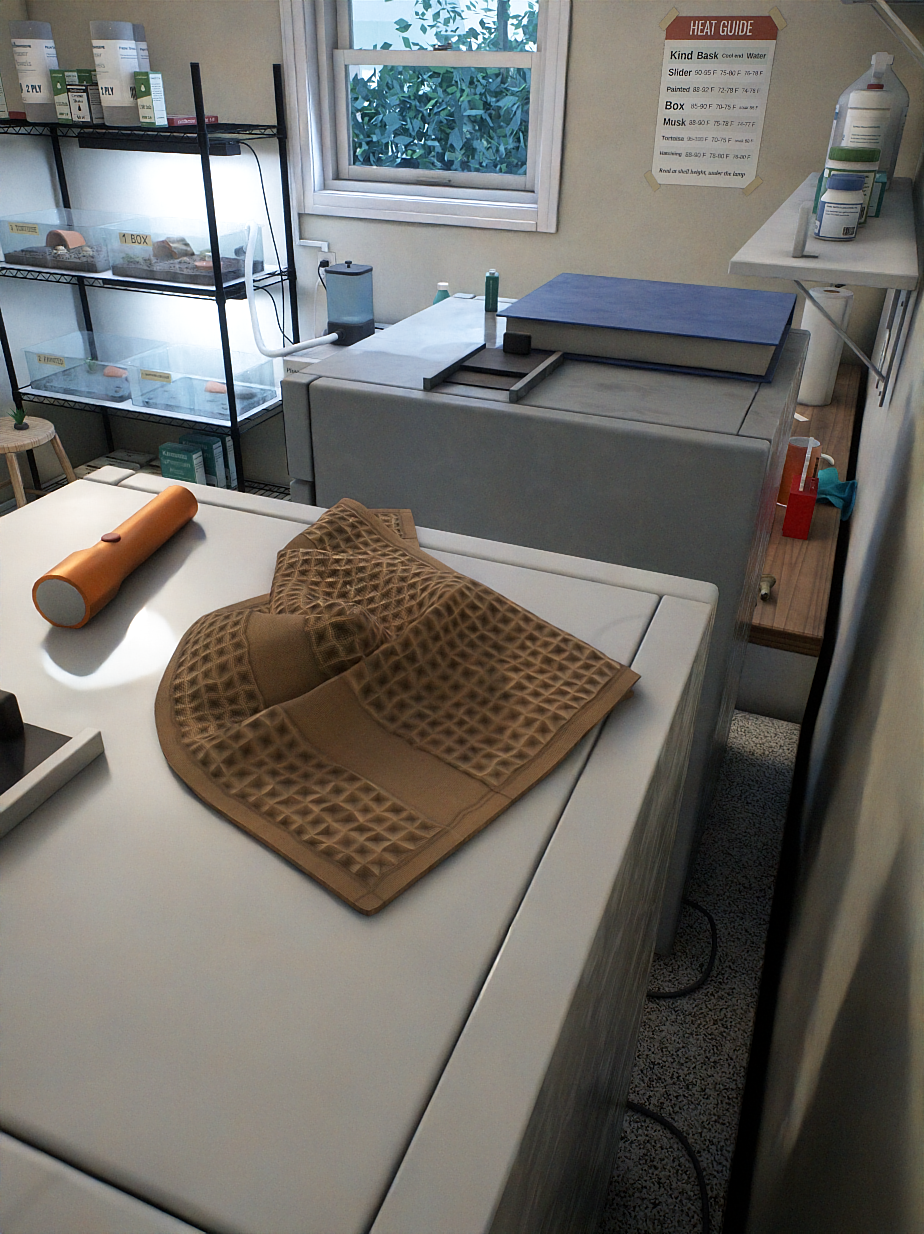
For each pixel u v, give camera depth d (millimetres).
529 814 391
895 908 485
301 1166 264
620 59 2665
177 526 604
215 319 3590
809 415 2371
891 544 930
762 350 936
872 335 2752
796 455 1823
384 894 348
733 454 785
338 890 349
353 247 3239
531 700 445
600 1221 854
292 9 2932
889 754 628
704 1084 972
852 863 691
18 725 413
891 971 459
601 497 849
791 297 1107
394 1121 276
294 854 364
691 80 2621
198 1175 262
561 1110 355
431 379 894
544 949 331
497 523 904
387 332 1089
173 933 334
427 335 1080
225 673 447
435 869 363
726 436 800
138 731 434
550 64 2729
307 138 3108
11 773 395
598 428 820
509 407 857
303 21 2940
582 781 410
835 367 2398
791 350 1051
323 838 372
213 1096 282
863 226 1637
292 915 342
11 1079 285
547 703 443
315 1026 303
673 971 1093
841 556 1896
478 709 444
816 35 2467
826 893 816
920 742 521
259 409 3357
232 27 3040
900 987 430
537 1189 336
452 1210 255
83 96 2889
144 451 4042
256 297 3477
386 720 435
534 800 398
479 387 909
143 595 545
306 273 3353
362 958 327
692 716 578
